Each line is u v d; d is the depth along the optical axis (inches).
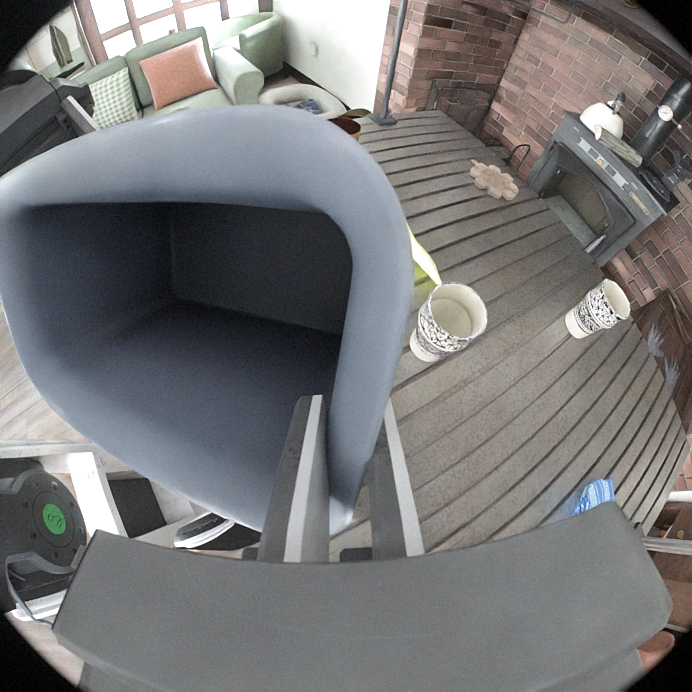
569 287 20.62
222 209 7.21
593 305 15.92
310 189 2.11
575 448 15.77
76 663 17.92
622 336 20.14
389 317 2.00
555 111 47.52
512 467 15.16
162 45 39.05
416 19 34.92
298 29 66.70
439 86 51.86
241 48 62.19
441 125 27.88
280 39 70.12
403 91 51.36
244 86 46.67
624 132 35.65
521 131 59.63
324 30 57.54
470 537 13.55
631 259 49.44
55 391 4.57
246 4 62.73
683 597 12.98
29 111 2.92
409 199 22.37
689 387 33.39
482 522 13.90
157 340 6.43
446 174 24.11
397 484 2.22
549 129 52.02
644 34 9.47
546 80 43.75
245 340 7.11
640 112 29.40
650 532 29.15
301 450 2.72
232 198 2.88
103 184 2.43
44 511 5.50
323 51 64.75
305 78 82.79
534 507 14.28
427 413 16.02
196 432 4.62
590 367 18.08
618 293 15.65
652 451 15.89
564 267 21.39
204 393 5.36
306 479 2.36
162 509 14.16
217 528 16.72
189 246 7.91
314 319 8.11
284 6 62.98
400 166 23.70
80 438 38.52
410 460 15.01
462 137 27.30
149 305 7.73
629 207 30.08
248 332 7.48
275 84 86.65
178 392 5.25
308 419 3.21
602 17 13.92
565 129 32.92
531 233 22.72
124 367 5.46
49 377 4.61
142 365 5.62
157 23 52.25
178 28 59.06
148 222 6.78
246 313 8.41
